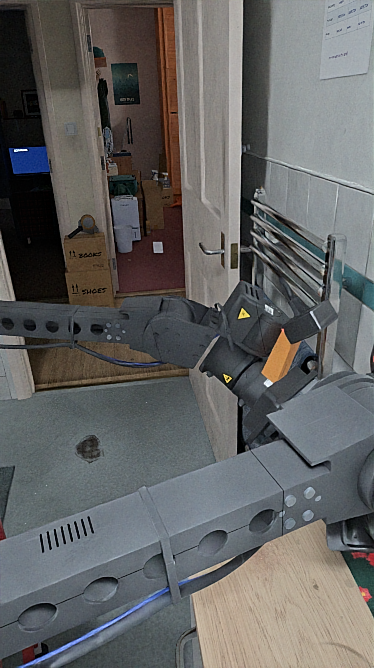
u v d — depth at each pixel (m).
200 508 0.215
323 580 0.600
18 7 2.963
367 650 0.521
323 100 0.981
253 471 0.233
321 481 0.230
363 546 0.374
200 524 0.207
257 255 1.217
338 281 0.830
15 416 2.394
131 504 0.220
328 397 0.260
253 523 0.241
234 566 0.263
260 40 1.339
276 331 0.519
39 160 7.619
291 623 0.552
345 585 0.592
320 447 0.229
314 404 0.258
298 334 0.470
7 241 5.705
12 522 1.773
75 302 3.525
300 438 0.236
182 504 0.218
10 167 7.766
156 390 2.565
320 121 1.005
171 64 6.887
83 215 3.400
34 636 0.195
